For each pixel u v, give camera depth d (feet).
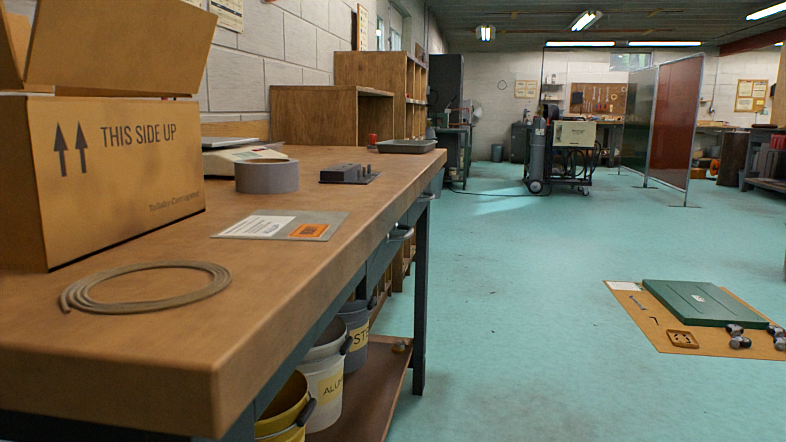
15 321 1.020
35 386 0.932
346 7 9.480
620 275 10.720
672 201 19.950
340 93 6.158
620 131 33.402
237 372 0.934
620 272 10.923
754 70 31.282
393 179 3.209
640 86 24.994
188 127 1.977
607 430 5.458
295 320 1.222
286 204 2.321
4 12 1.176
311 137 6.336
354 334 5.244
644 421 5.623
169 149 1.852
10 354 0.927
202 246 1.599
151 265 1.368
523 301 9.178
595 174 28.400
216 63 5.051
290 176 2.637
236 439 1.299
